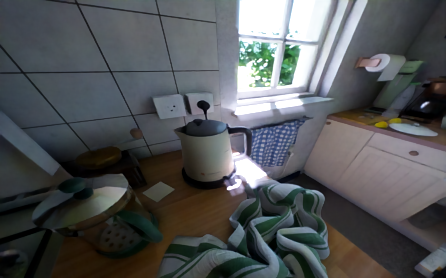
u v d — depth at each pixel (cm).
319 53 83.7
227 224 33.8
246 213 32.4
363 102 125.3
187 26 40.0
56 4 28.6
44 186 40.0
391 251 91.6
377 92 127.0
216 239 29.6
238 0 42.6
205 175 40.6
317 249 25.8
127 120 46.5
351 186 113.1
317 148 126.1
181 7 37.3
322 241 26.6
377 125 87.5
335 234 32.0
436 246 85.8
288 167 130.2
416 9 85.0
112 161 36.7
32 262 27.1
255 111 65.3
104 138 46.4
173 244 29.8
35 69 32.0
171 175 48.3
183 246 29.4
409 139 77.3
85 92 38.0
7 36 28.2
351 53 80.4
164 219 34.7
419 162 78.1
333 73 85.2
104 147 36.6
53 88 34.9
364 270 26.4
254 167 52.5
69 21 30.5
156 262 27.2
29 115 35.7
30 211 39.5
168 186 43.5
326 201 124.6
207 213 36.2
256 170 51.0
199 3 38.4
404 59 87.1
